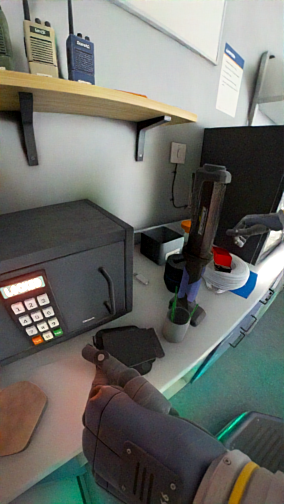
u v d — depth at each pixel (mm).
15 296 222
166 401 107
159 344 324
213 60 517
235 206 600
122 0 303
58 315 285
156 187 687
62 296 281
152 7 343
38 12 254
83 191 527
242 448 483
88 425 101
